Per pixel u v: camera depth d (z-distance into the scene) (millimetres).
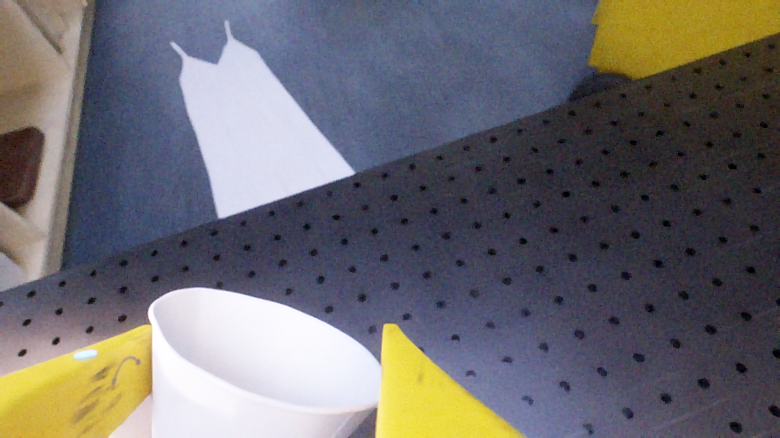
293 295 333
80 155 1629
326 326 164
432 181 377
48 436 87
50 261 1322
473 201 360
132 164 1569
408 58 1706
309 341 162
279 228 369
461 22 1791
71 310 350
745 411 257
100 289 358
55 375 93
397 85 1628
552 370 282
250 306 158
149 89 1799
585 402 269
